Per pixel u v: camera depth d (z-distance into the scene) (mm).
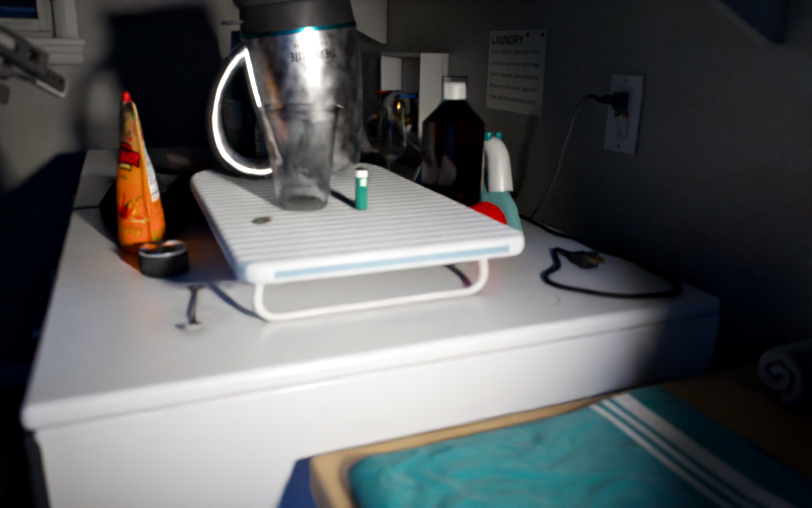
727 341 867
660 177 948
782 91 760
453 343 631
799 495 498
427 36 1607
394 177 982
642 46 955
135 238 862
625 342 714
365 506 494
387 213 768
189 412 548
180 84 2422
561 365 689
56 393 521
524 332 659
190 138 2489
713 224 870
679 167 914
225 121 1700
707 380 721
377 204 812
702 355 767
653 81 942
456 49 1477
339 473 552
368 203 816
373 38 1826
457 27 1463
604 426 590
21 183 2320
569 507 485
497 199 979
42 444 510
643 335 721
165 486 559
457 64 1480
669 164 930
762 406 670
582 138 1101
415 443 596
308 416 592
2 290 2395
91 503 539
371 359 601
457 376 642
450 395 645
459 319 678
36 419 503
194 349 600
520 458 542
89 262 833
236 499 588
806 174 743
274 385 571
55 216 2391
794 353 664
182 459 558
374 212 772
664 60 920
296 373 575
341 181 947
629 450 556
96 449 527
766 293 806
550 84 1168
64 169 2358
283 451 593
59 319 660
